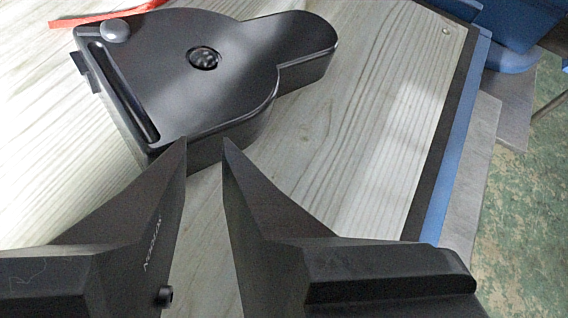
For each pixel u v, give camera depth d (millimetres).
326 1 262
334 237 76
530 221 1458
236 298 151
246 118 162
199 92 161
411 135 215
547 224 1467
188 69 167
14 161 161
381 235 178
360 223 179
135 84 155
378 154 203
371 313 54
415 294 56
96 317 50
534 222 1459
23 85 180
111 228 73
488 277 1296
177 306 145
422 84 239
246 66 177
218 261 157
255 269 84
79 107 180
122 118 147
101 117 180
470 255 216
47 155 165
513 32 470
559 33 464
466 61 262
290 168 187
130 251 65
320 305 54
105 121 179
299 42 197
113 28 162
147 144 141
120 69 157
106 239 70
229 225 112
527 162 1617
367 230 178
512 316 1241
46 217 152
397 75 238
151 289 84
